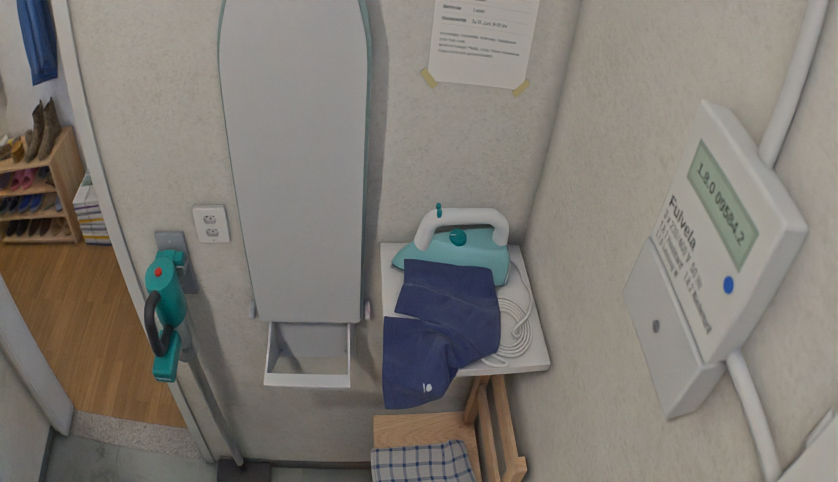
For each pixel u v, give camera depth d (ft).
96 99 2.524
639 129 2.037
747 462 1.208
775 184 1.059
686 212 1.444
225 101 2.527
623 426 2.155
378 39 2.636
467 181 3.342
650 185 1.965
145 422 5.870
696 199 1.380
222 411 4.953
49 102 6.589
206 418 5.041
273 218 3.137
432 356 2.907
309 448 5.593
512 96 2.944
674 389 1.474
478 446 4.978
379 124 2.996
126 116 2.660
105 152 2.789
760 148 1.134
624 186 2.208
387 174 3.243
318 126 2.726
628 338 2.162
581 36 2.592
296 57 2.424
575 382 2.758
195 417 5.022
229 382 4.602
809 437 0.721
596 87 2.456
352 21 2.332
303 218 3.166
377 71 2.765
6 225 7.339
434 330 2.989
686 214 1.444
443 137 3.101
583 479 2.552
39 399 4.704
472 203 3.470
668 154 1.803
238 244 3.483
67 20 2.087
